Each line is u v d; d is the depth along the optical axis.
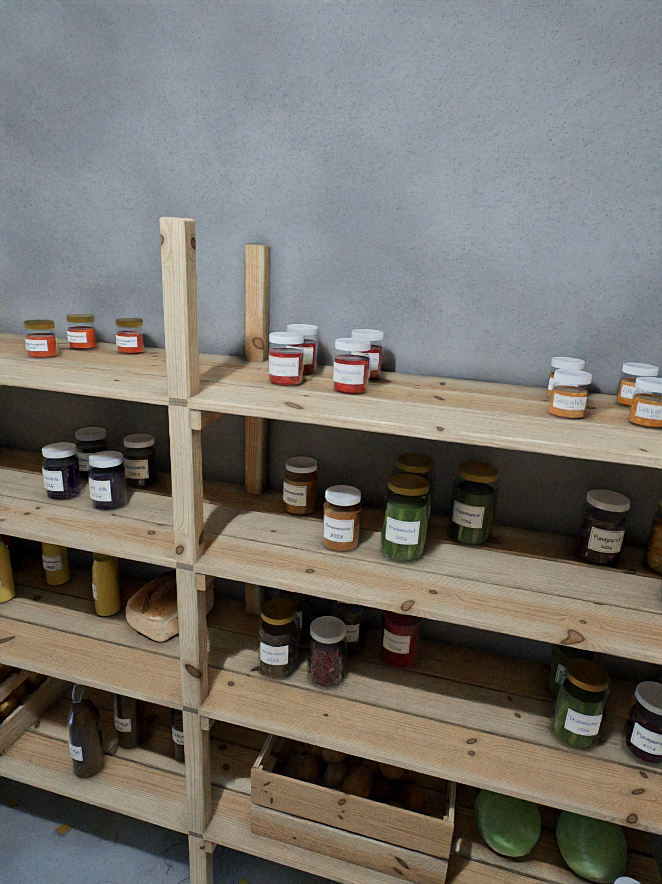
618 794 1.108
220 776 1.532
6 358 1.273
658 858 1.543
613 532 1.172
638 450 0.874
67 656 1.391
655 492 1.258
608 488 1.282
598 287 1.165
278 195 1.263
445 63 1.016
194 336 1.020
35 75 1.219
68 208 1.414
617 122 1.029
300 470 1.324
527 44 0.964
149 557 1.165
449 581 1.125
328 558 1.185
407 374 1.306
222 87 1.145
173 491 1.100
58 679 1.747
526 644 1.451
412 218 1.215
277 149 1.214
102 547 1.189
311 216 1.268
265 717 1.244
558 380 1.008
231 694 1.301
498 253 1.194
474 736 1.222
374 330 1.248
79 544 1.203
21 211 1.449
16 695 1.705
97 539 1.212
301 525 1.316
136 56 1.135
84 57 1.161
